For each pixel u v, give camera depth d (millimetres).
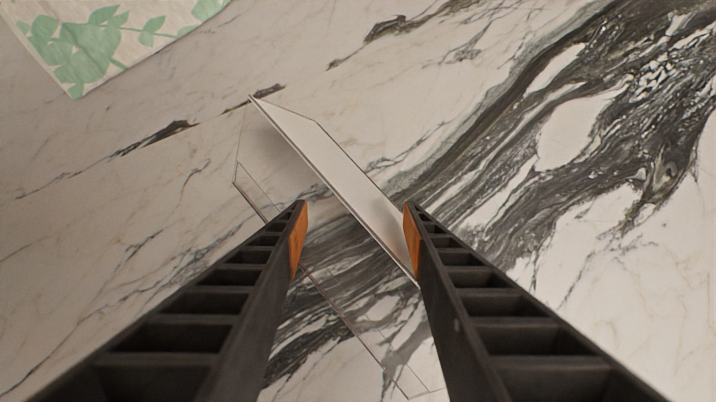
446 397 170
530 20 244
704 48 238
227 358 64
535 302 82
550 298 185
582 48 237
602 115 221
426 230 131
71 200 200
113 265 189
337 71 230
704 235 197
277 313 103
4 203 200
